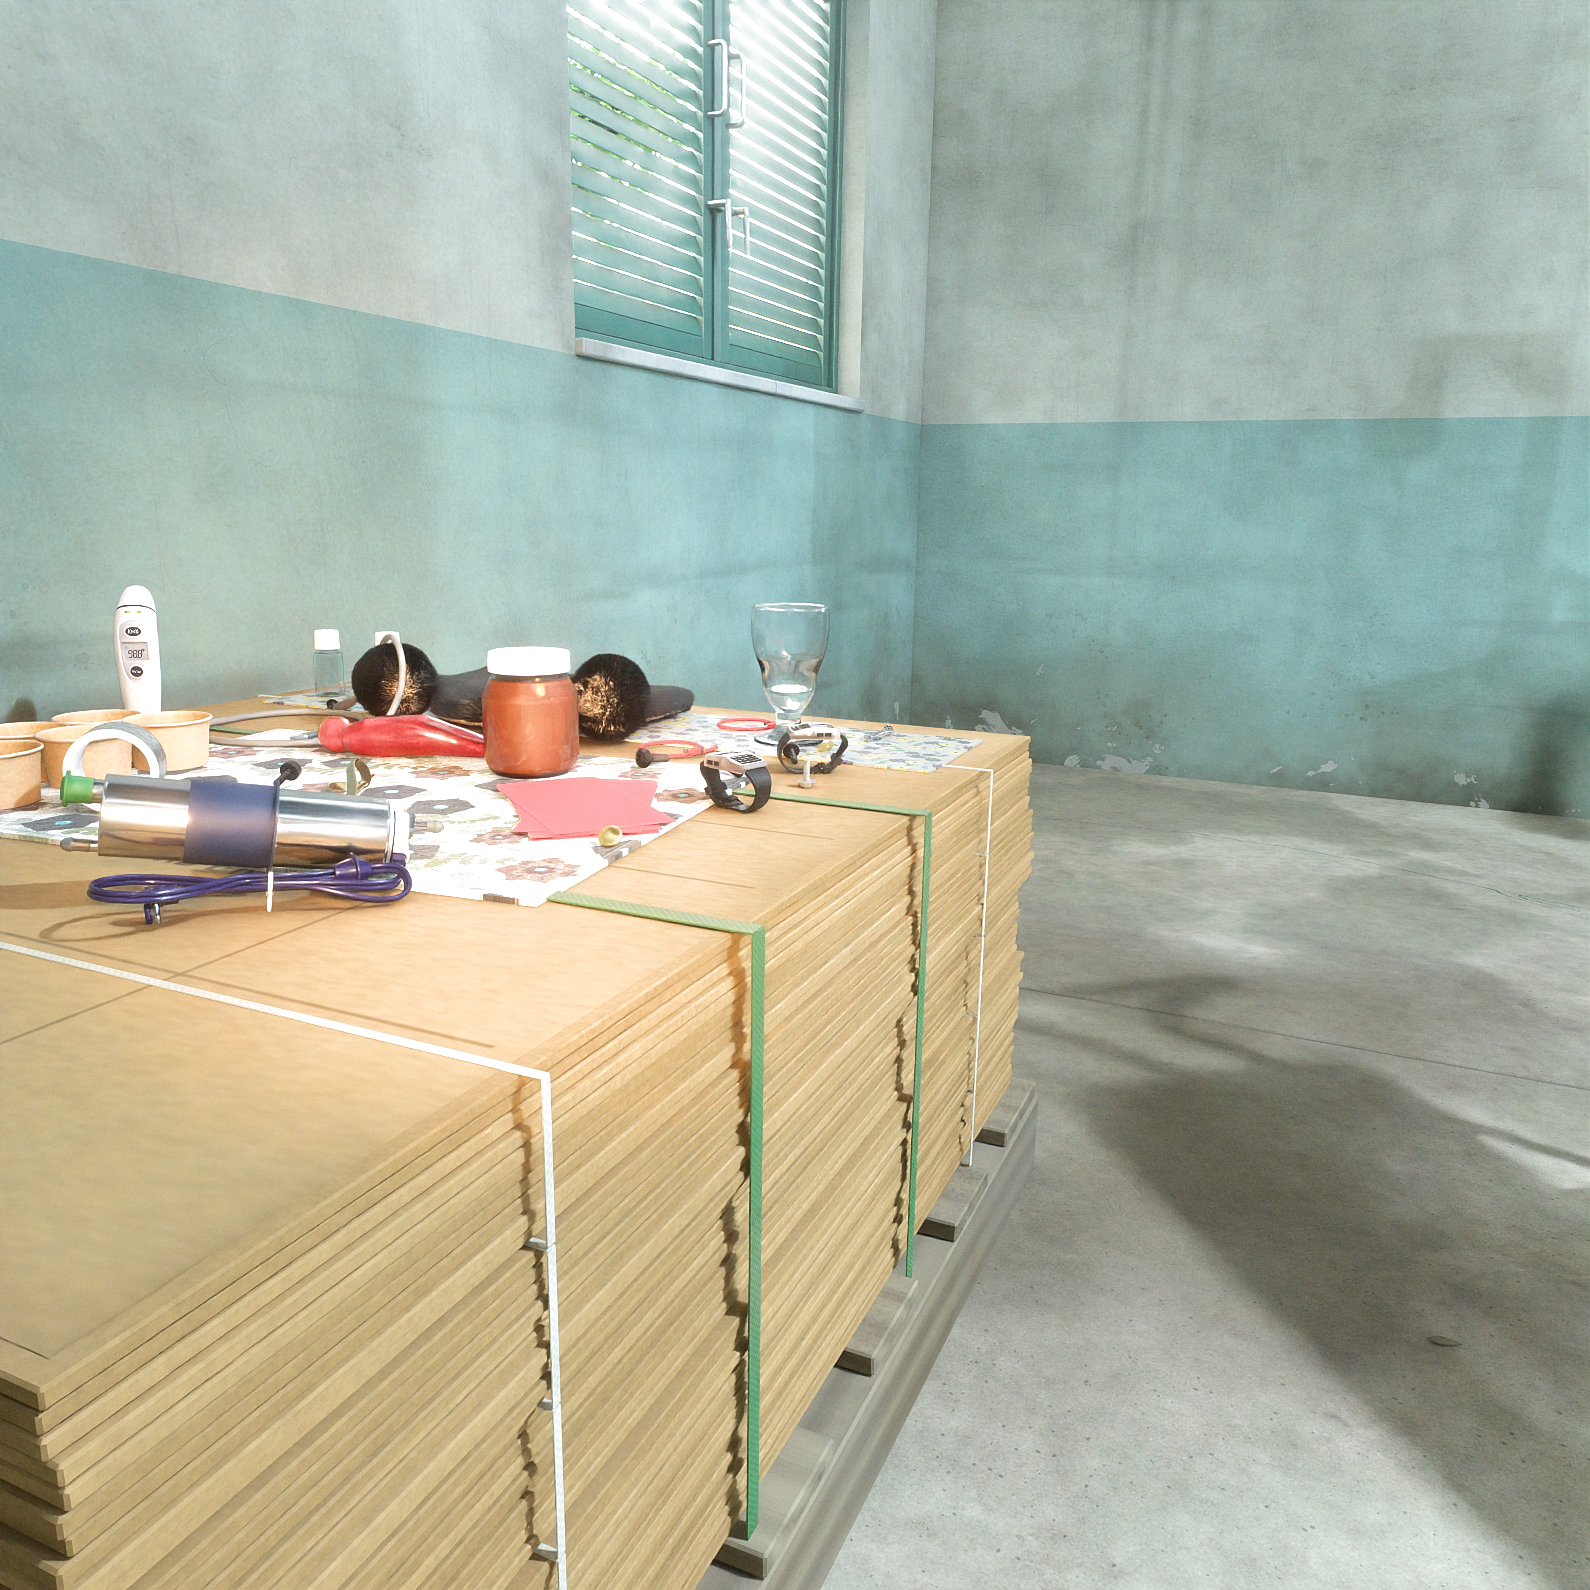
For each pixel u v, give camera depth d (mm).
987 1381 1139
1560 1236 1385
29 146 1315
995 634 3918
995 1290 1272
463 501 1997
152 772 954
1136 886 2658
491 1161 524
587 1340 601
